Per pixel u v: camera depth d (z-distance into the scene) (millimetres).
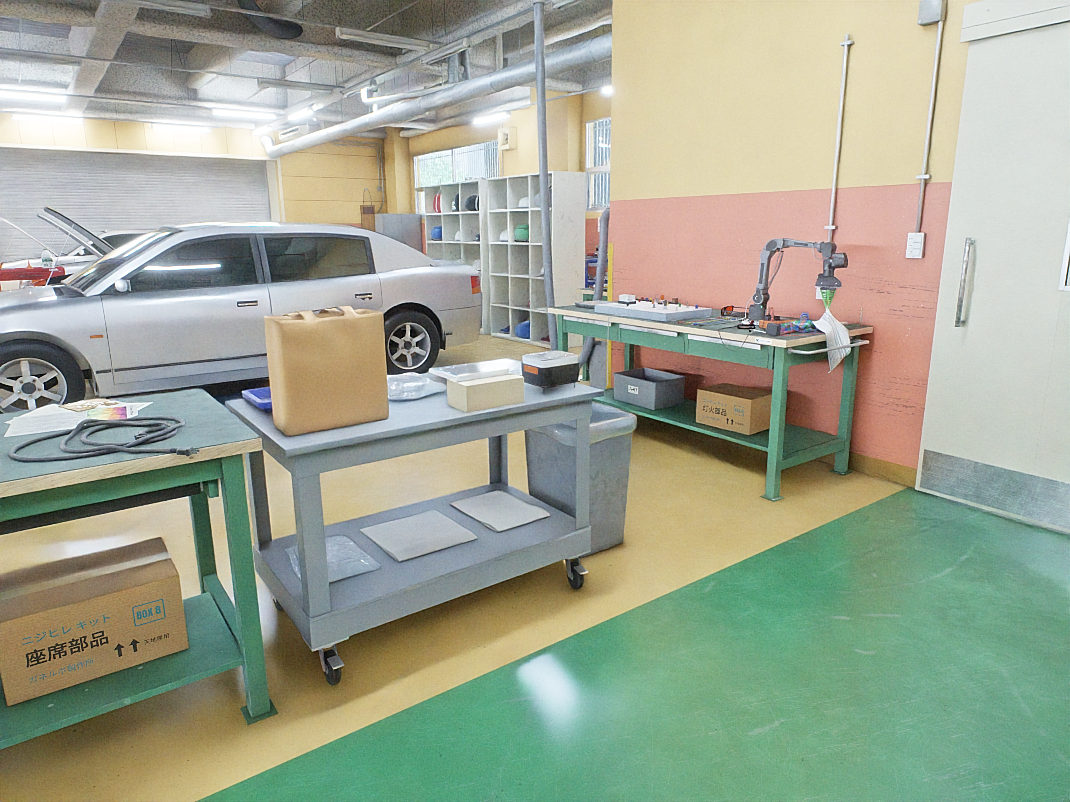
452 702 1959
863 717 1885
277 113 14802
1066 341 2886
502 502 2756
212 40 9245
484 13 8890
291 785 1670
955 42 3111
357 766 1727
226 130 16888
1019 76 2889
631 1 4616
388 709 1934
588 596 2520
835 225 3685
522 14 8095
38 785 1678
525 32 11194
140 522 3197
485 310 8807
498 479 3000
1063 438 2943
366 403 2022
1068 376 2898
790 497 3428
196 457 1652
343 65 12604
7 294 4860
